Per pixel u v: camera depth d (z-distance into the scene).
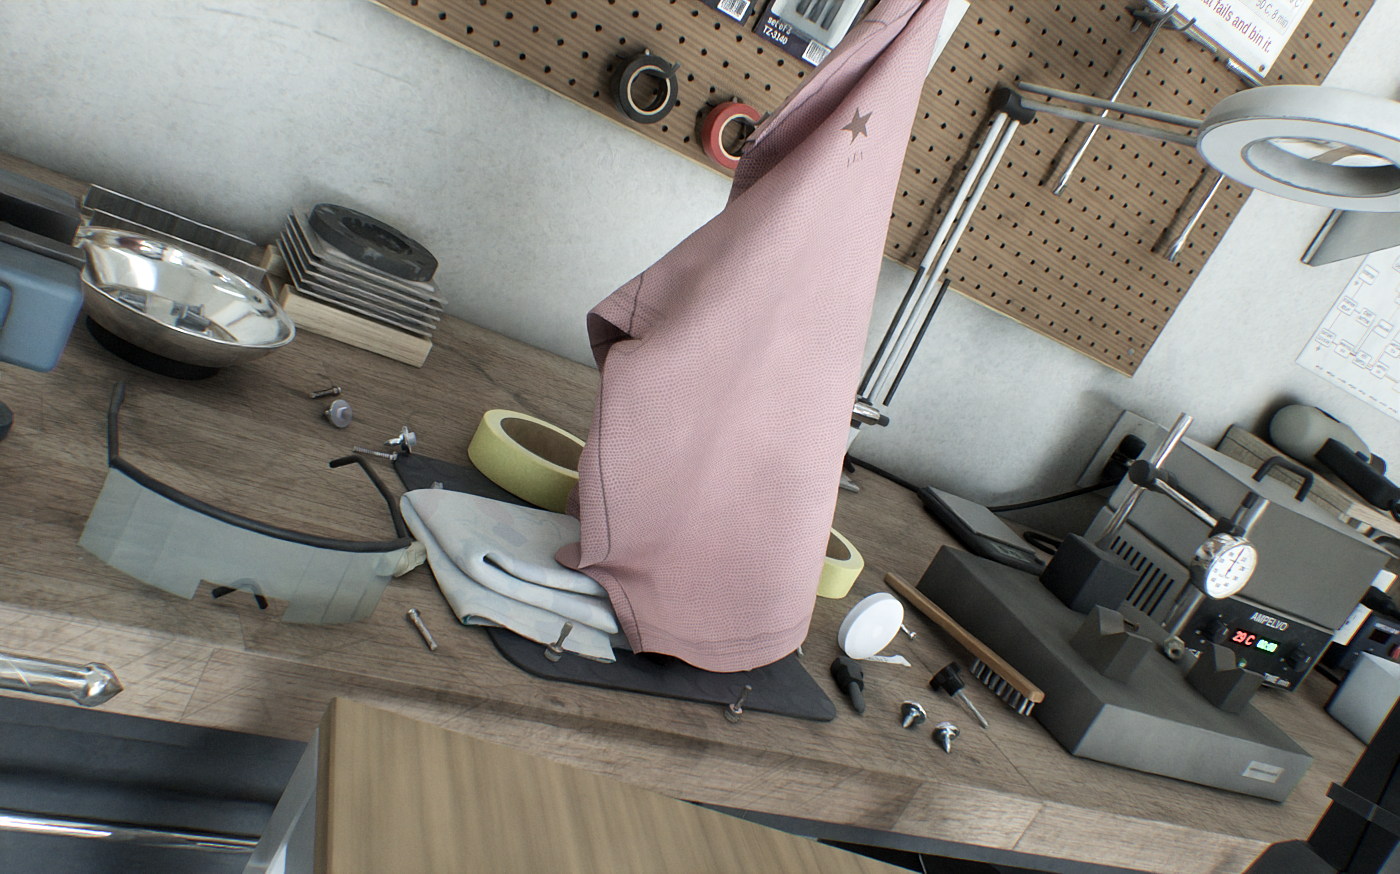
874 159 0.768
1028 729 1.034
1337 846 0.375
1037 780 0.949
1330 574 1.485
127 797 0.678
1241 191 1.563
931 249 1.369
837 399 0.819
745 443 0.820
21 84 1.020
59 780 0.658
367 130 1.142
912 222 1.390
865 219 0.784
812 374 0.811
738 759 0.773
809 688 0.882
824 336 0.804
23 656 0.426
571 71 1.165
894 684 0.975
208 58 1.065
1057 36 1.356
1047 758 0.998
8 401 0.697
